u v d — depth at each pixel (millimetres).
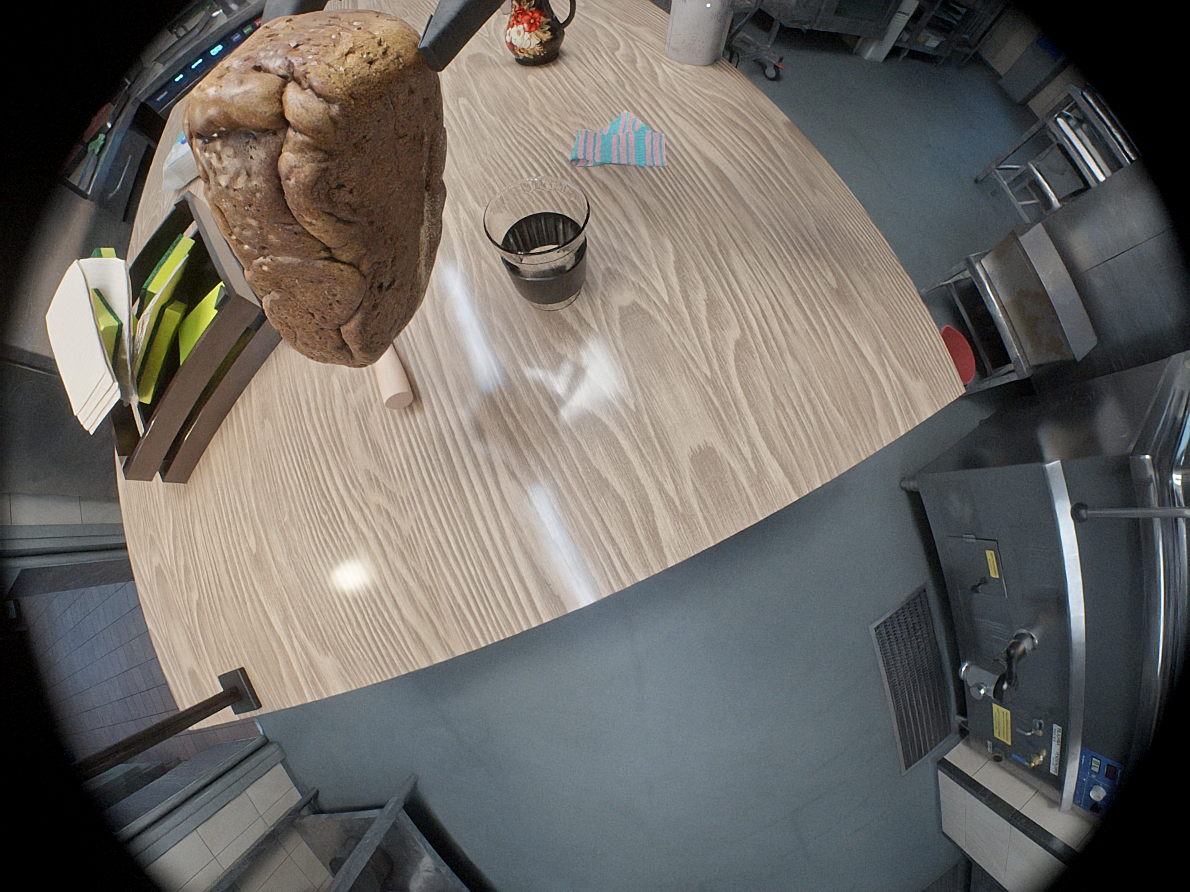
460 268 367
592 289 365
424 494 343
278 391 351
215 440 344
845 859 1001
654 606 1126
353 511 339
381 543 337
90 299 172
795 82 1396
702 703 1094
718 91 406
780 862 1009
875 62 1481
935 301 1260
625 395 354
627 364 358
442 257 368
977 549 828
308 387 352
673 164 385
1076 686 471
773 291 369
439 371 355
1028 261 705
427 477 344
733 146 392
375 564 335
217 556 329
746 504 346
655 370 357
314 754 1033
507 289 364
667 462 349
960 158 1394
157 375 295
